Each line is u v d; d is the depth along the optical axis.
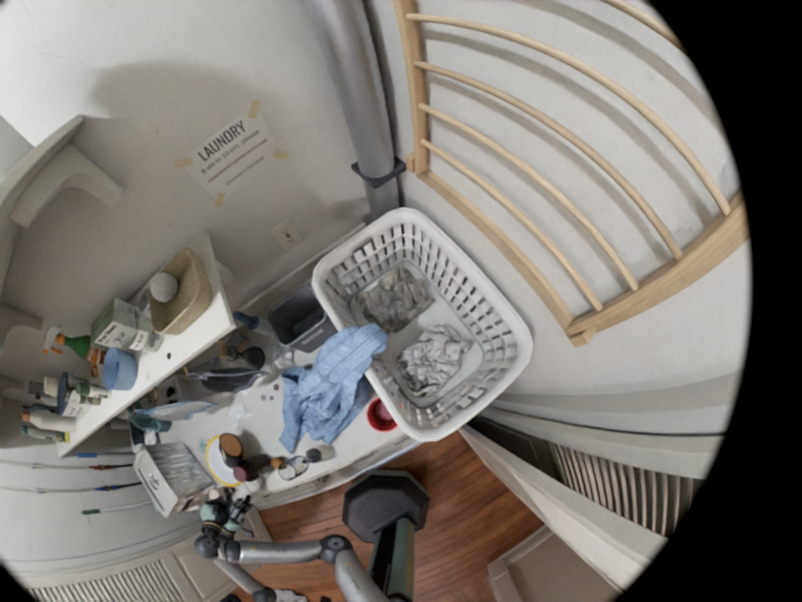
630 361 0.155
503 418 0.661
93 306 0.504
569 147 0.161
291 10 0.254
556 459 0.331
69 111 0.182
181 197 0.467
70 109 0.181
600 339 0.226
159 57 0.223
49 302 0.384
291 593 0.859
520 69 0.149
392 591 0.349
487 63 0.184
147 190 0.405
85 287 0.449
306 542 0.403
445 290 0.770
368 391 0.656
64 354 0.524
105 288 0.497
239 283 0.799
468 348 0.603
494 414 0.750
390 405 0.465
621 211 0.127
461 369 0.653
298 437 0.720
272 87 0.379
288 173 0.572
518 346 0.447
